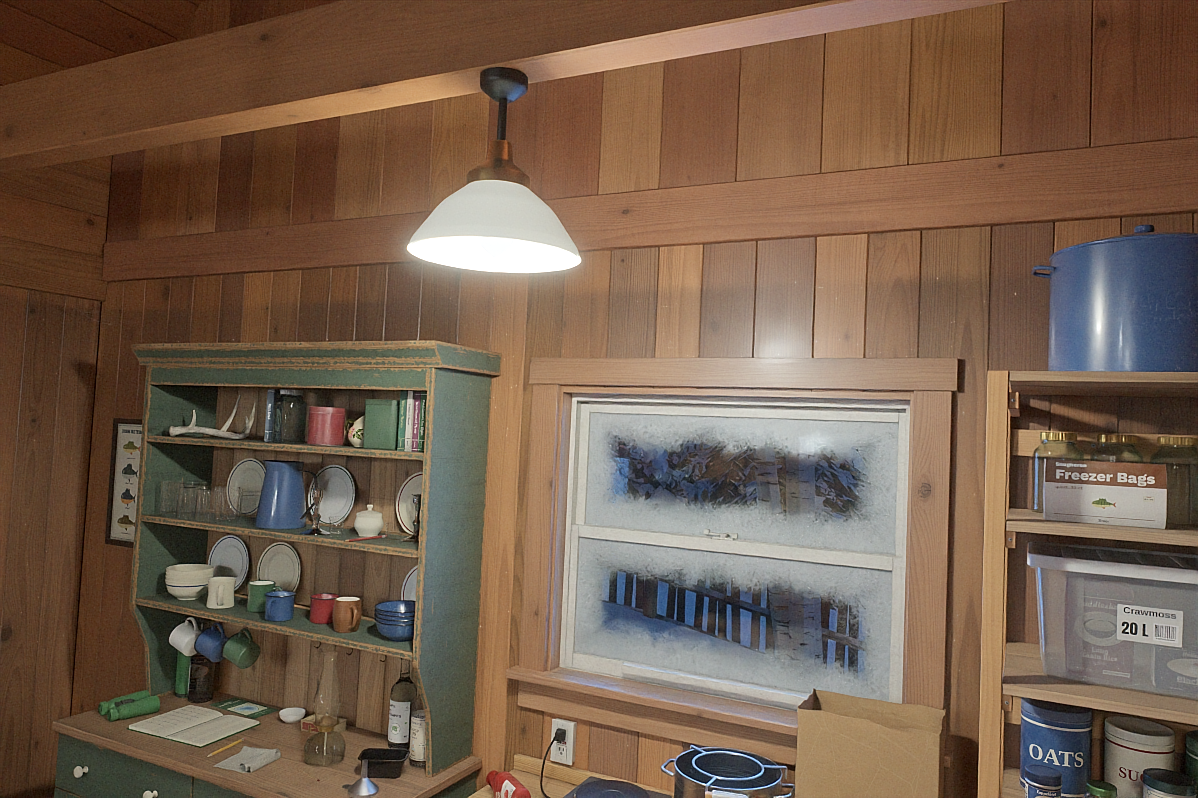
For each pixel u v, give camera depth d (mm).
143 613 2887
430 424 2340
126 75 1913
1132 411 1848
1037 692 1533
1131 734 1682
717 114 2329
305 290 2987
